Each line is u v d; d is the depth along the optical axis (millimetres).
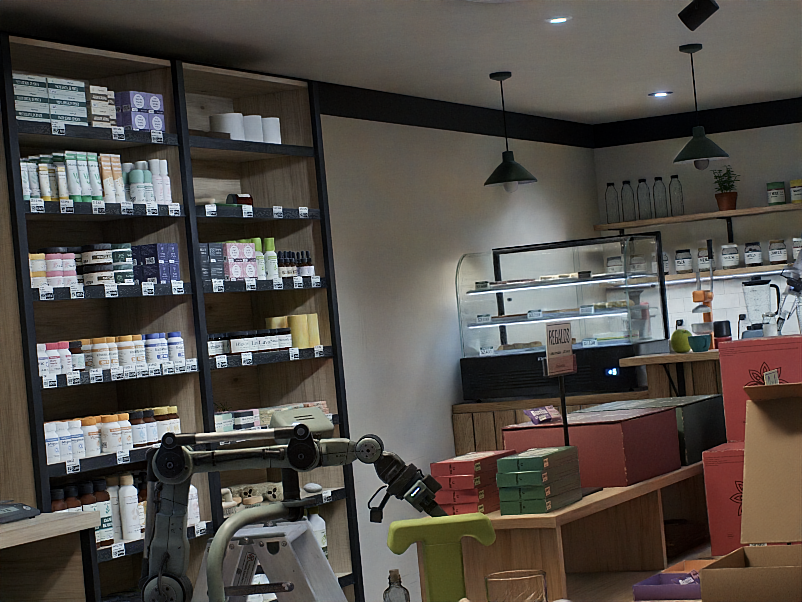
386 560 8095
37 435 5401
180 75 6256
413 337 8525
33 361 5414
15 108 5508
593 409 3860
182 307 6265
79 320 6220
